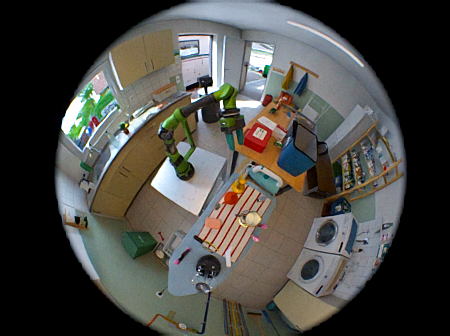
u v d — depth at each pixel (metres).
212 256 0.459
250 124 0.955
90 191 0.398
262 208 0.615
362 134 0.748
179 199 0.752
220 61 1.486
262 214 0.599
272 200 0.641
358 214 0.668
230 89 0.255
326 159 1.451
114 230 0.623
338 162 1.741
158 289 0.400
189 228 1.259
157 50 0.342
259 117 1.026
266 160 0.789
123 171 0.878
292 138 0.607
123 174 0.866
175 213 1.324
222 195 0.635
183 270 0.399
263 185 0.665
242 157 1.799
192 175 0.827
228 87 0.251
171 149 0.490
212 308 0.472
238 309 0.549
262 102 2.569
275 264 1.072
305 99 1.790
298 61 1.012
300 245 1.195
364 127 0.616
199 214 0.758
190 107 0.298
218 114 0.384
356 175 0.888
